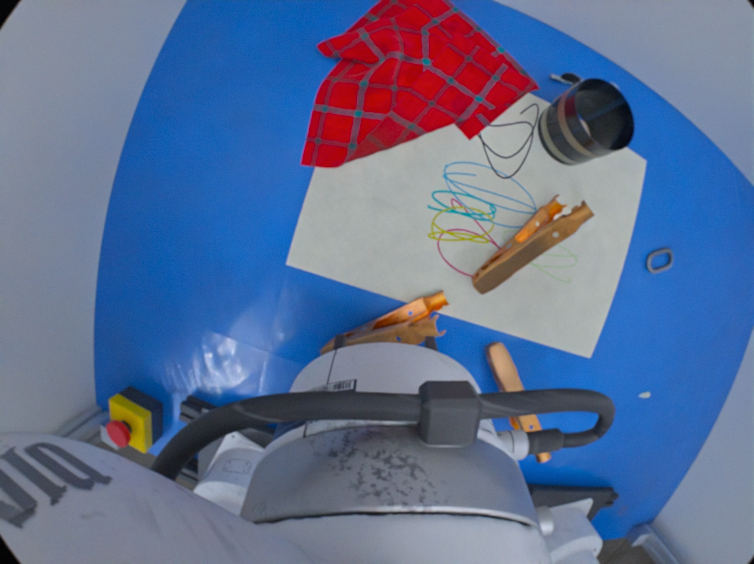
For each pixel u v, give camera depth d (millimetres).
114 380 389
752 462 288
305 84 336
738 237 366
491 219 361
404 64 325
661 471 432
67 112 221
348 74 332
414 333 289
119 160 342
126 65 276
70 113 226
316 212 358
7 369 205
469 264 369
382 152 350
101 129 286
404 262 368
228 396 391
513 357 386
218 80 332
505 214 361
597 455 416
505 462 63
